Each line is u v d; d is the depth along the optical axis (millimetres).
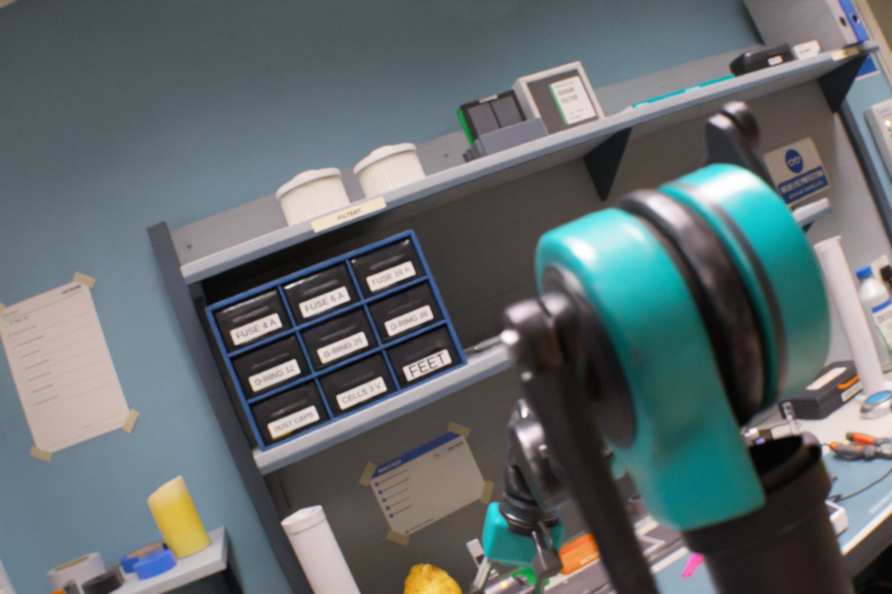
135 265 1383
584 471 224
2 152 1331
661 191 318
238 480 1376
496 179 1478
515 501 774
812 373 288
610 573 222
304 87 1534
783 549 274
